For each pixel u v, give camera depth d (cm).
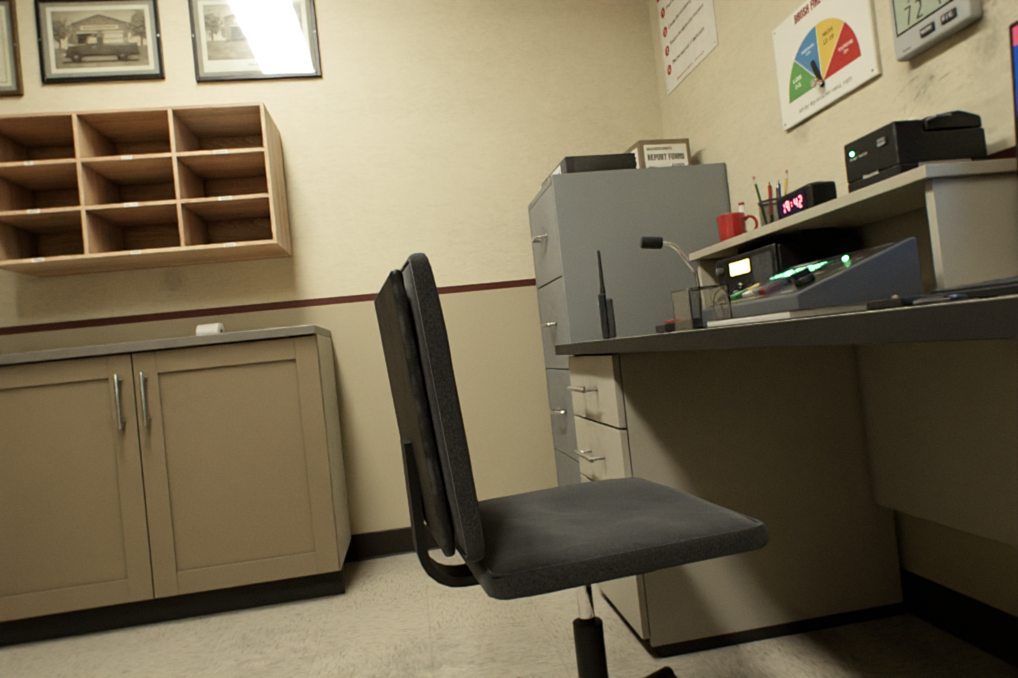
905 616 163.0
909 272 111.1
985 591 142.6
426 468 91.0
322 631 192.6
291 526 216.4
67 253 247.6
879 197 127.1
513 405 270.2
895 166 124.2
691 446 157.9
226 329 255.4
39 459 206.4
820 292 108.6
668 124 277.3
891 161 125.0
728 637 157.4
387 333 111.2
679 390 158.0
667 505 112.6
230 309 255.9
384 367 263.4
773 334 80.2
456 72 272.0
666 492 118.7
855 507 163.3
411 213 267.2
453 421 89.6
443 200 269.2
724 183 232.8
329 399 235.4
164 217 242.1
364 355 262.5
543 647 167.2
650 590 155.1
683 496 115.2
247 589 218.6
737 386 160.1
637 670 150.7
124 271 251.0
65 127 231.5
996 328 49.9
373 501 260.9
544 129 276.4
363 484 260.6
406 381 95.3
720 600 157.5
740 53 216.8
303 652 179.6
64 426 207.8
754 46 208.3
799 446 161.8
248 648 186.2
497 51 274.7
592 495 123.2
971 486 134.3
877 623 160.9
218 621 209.6
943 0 133.6
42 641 208.6
